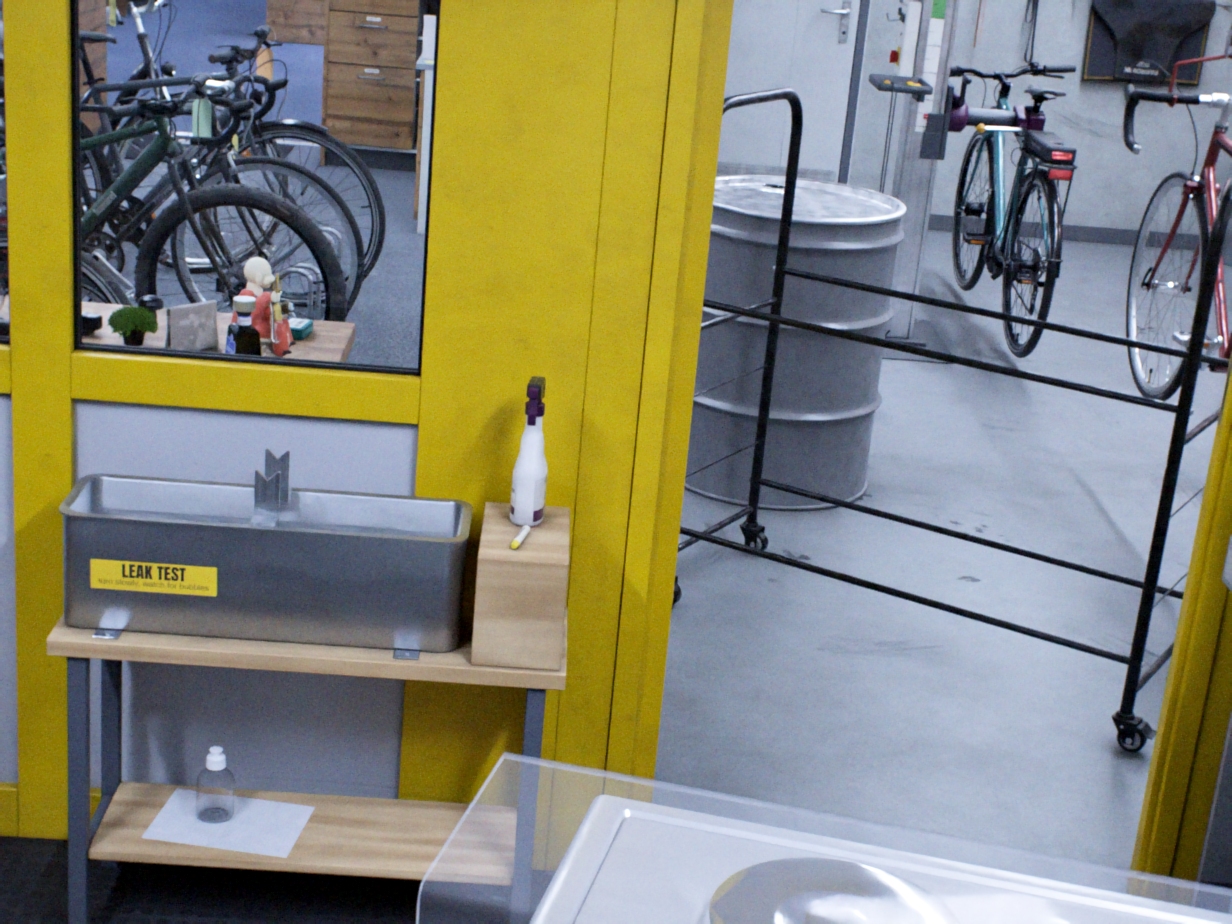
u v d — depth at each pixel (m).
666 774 3.997
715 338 5.511
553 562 3.057
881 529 5.507
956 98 7.237
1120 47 9.386
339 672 3.103
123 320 3.791
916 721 4.334
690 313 3.343
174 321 3.767
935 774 4.097
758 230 5.351
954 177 9.666
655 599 3.517
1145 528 5.702
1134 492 6.014
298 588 3.103
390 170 10.062
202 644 3.105
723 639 4.678
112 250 6.725
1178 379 5.422
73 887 3.238
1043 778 4.122
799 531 5.436
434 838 3.351
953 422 6.573
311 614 3.118
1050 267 6.872
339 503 3.245
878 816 3.902
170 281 7.506
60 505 3.087
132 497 3.238
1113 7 9.323
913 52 7.179
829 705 4.375
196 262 7.655
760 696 4.390
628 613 3.420
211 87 6.425
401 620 3.123
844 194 5.827
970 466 6.128
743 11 9.389
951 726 4.325
